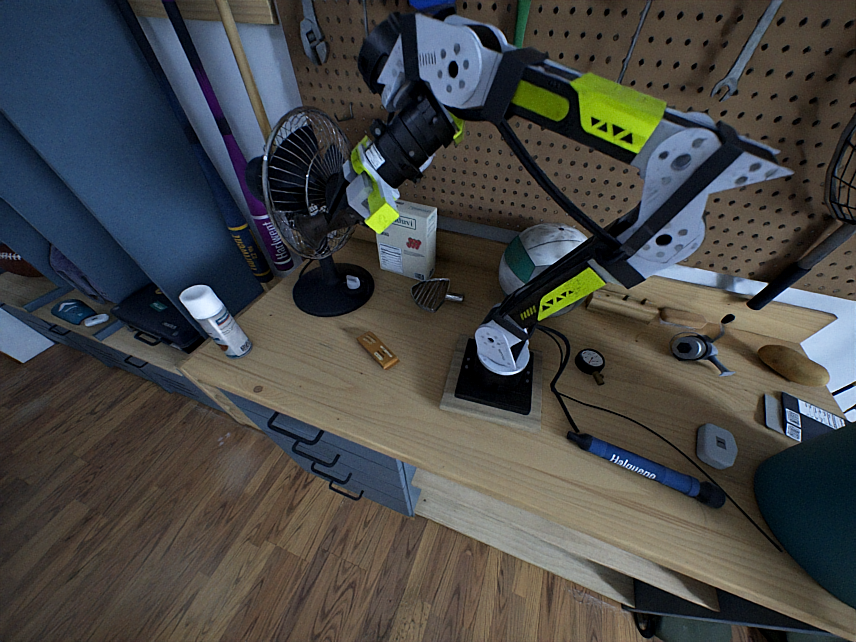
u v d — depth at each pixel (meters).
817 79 0.418
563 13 0.457
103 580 1.022
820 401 0.592
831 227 0.525
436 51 0.257
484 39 0.250
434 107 0.297
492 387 0.550
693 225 0.243
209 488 1.226
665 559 0.412
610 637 0.969
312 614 0.983
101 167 0.739
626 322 0.727
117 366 1.513
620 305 0.710
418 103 0.297
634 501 0.459
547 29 0.475
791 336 0.690
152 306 1.178
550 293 0.357
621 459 0.477
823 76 0.415
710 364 0.647
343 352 0.637
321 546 1.107
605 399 0.579
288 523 1.153
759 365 0.649
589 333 0.698
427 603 1.010
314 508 1.190
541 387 0.572
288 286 0.777
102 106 0.711
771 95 0.443
